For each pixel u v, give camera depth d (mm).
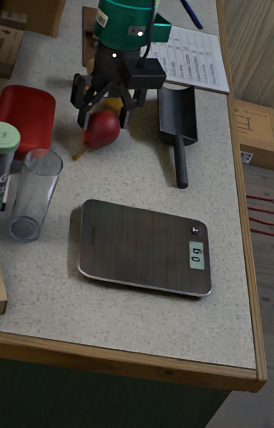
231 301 1301
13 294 1152
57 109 1465
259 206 2898
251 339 1262
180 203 1414
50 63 1551
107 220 1297
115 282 1222
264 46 3014
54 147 1393
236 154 1568
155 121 1546
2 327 1107
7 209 1258
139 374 1177
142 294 1243
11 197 1278
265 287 2632
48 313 1153
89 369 1157
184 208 1410
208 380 1204
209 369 1192
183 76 1675
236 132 1617
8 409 1272
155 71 1273
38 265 1206
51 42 1599
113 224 1296
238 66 3077
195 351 1205
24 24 1556
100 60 1322
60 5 1559
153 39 1310
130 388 1244
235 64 3069
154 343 1188
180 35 1781
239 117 3052
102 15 1274
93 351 1138
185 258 1304
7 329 1108
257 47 3015
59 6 1561
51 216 1282
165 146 1505
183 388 1255
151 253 1284
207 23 1869
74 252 1250
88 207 1301
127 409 1295
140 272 1248
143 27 1285
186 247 1322
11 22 1548
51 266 1214
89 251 1239
